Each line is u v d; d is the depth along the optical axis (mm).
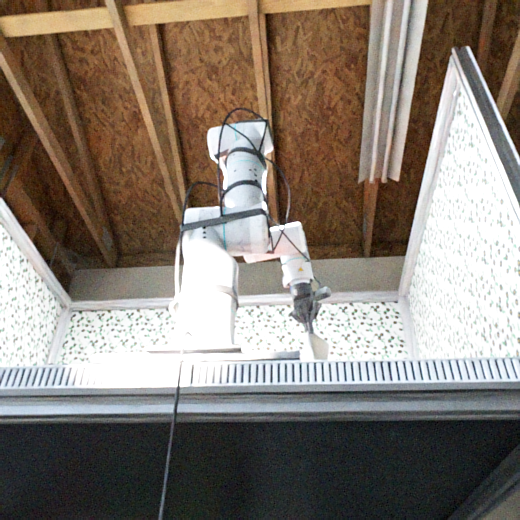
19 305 2204
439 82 2948
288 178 3340
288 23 2821
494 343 1347
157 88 3063
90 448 1189
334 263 3491
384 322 2408
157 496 1541
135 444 1157
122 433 1101
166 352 951
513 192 1103
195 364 883
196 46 2916
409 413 847
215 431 1075
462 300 1603
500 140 1220
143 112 2601
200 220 1184
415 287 2263
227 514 1714
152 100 3105
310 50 2892
